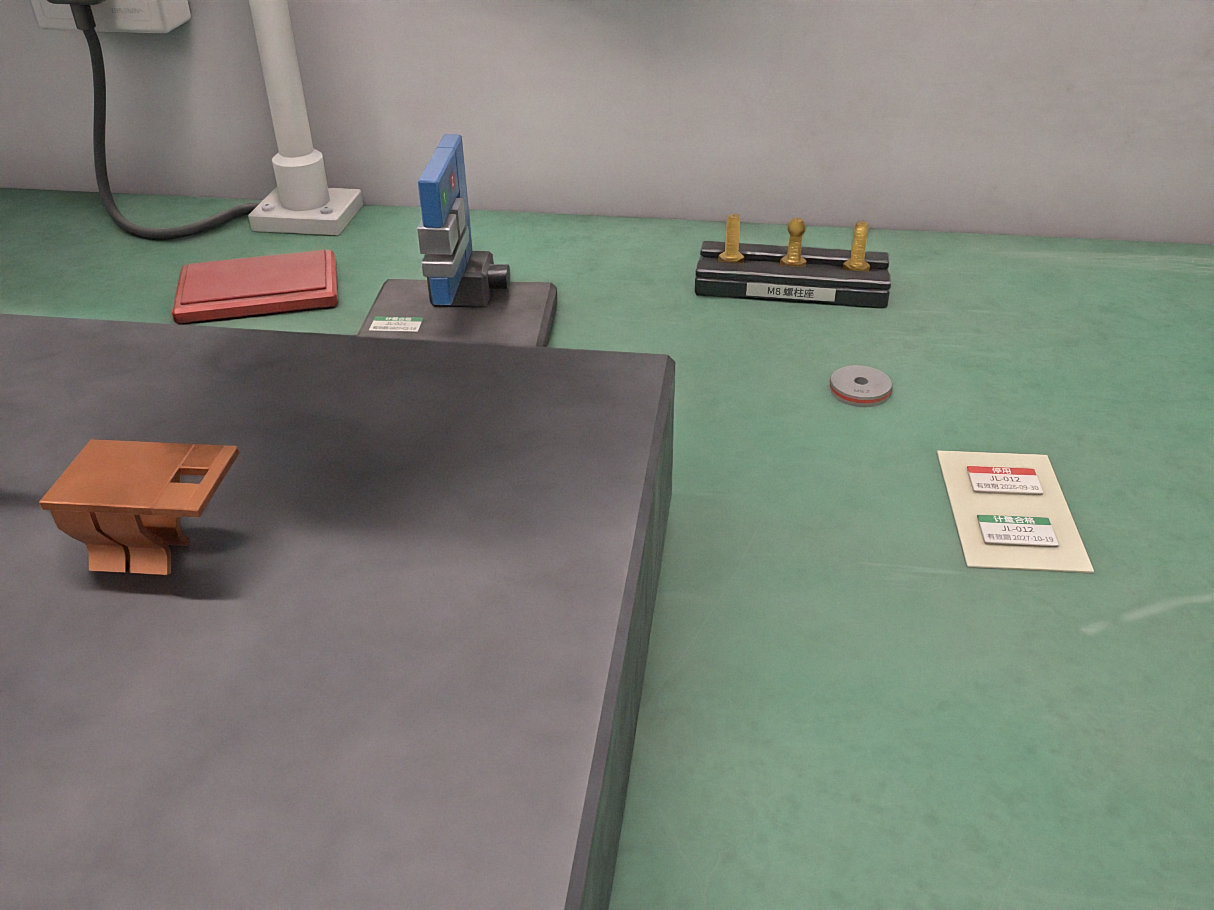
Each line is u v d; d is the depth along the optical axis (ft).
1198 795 1.155
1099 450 1.659
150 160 2.477
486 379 1.335
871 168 2.261
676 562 1.462
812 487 1.592
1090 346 1.909
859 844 1.111
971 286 2.096
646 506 1.141
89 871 0.794
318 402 1.297
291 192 2.298
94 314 2.041
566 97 2.261
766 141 2.258
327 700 0.923
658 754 1.206
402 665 0.955
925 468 1.626
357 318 2.018
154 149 2.459
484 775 0.859
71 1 2.085
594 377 1.337
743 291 2.053
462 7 2.183
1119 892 1.065
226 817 0.831
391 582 1.041
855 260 2.037
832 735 1.224
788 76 2.175
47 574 1.056
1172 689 1.274
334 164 2.421
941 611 1.382
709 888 1.073
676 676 1.298
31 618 1.007
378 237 2.303
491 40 2.213
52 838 0.817
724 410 1.758
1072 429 1.705
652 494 1.166
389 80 2.291
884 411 1.751
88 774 0.864
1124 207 2.237
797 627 1.362
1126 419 1.725
